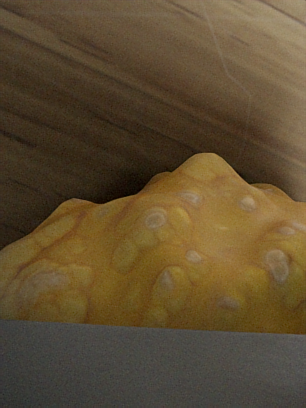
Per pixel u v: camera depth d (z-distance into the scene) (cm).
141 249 10.6
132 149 14.9
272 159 15.3
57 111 14.4
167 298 10.1
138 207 11.2
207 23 13.9
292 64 14.4
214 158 12.5
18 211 15.3
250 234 11.4
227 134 15.0
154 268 10.4
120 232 11.0
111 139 14.8
